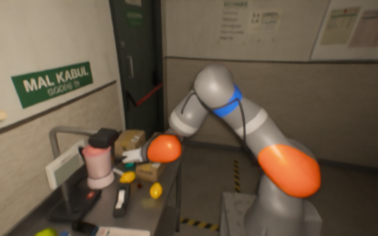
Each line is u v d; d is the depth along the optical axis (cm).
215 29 229.4
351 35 210.5
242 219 99.3
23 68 80.5
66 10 97.2
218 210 196.6
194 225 182.0
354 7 202.5
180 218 187.5
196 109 79.0
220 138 282.3
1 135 76.2
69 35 99.3
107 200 102.7
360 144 250.7
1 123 75.7
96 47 118.1
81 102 110.0
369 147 250.4
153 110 242.2
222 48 235.5
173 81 262.4
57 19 92.9
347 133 248.3
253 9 216.1
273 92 244.3
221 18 224.2
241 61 237.2
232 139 279.3
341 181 244.2
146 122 223.6
